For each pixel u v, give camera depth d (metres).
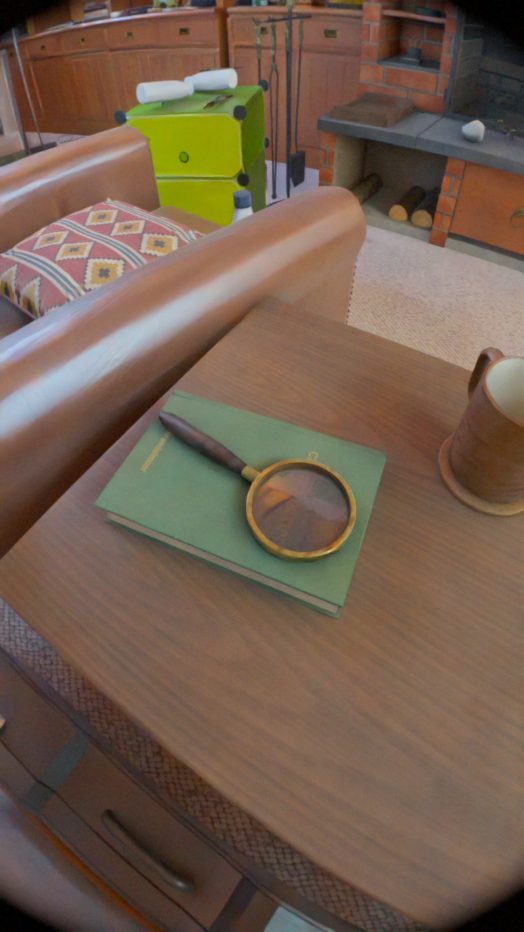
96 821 0.513
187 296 0.516
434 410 0.430
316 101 2.023
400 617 0.311
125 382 0.494
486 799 0.239
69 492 0.388
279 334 0.511
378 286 1.557
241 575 0.332
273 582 0.323
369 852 0.227
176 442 0.381
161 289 0.503
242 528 0.328
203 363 0.485
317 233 0.617
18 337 0.458
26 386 0.430
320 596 0.295
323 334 0.508
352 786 0.250
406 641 0.301
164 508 0.341
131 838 0.474
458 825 0.232
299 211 0.611
